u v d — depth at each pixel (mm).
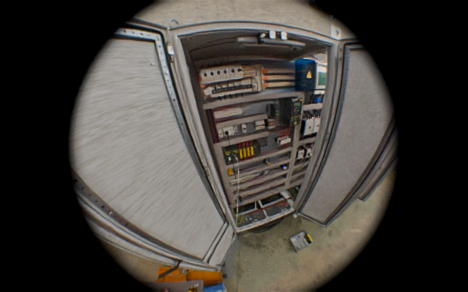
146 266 925
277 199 1708
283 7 634
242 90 770
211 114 840
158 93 302
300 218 1369
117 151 218
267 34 384
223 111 818
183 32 287
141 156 280
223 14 617
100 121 174
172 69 325
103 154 186
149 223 298
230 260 1042
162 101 320
